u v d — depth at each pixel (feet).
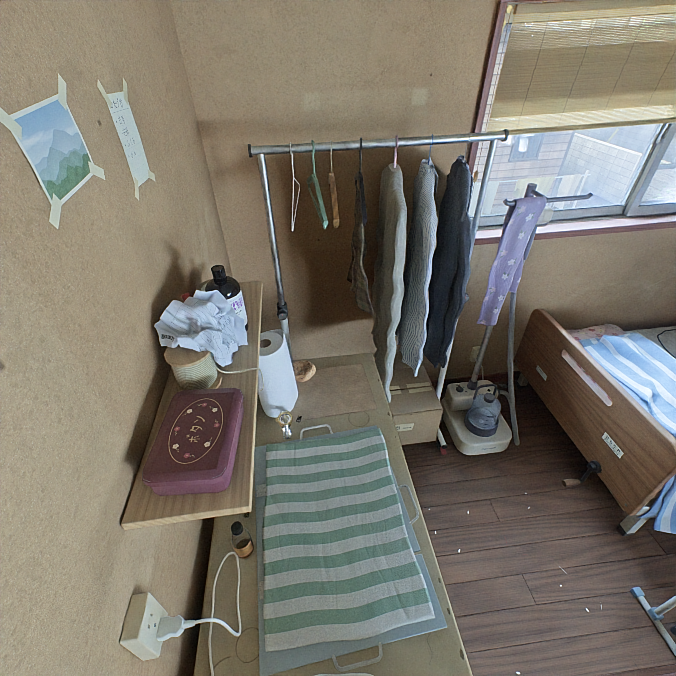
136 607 1.804
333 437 3.539
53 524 1.360
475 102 4.479
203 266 3.827
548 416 6.942
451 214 4.036
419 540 2.829
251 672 2.283
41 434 1.338
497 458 6.287
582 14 4.141
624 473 4.864
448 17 3.965
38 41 1.565
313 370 4.143
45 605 1.295
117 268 2.006
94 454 1.639
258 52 3.938
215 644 2.389
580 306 6.695
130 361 2.046
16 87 1.403
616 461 4.967
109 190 2.011
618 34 4.298
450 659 2.307
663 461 4.317
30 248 1.376
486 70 4.253
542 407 7.108
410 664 2.292
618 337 5.740
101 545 1.635
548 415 6.960
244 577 2.668
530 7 4.029
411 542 2.802
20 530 1.214
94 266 1.784
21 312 1.300
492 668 4.268
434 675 2.253
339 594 2.550
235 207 4.871
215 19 3.746
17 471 1.221
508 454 6.342
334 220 3.473
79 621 1.459
